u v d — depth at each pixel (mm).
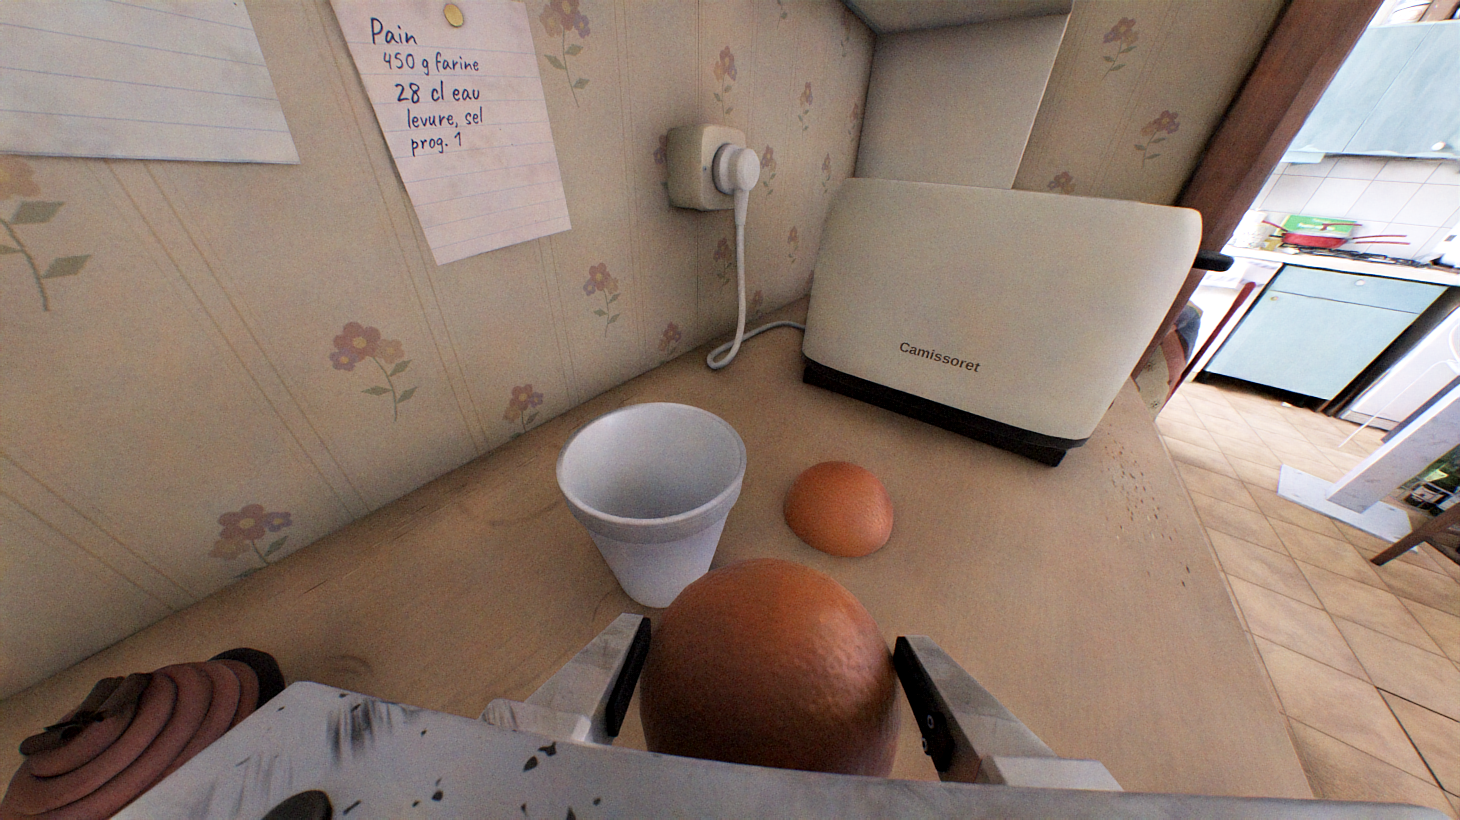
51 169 111
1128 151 460
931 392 310
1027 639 175
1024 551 219
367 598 187
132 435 146
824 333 350
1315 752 724
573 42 230
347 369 203
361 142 173
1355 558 1156
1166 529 231
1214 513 1349
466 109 199
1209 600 188
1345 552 1178
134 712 94
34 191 110
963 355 283
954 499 257
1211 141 408
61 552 139
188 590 176
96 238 123
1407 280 1739
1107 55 434
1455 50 1404
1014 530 233
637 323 375
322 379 195
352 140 170
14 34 97
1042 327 245
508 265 256
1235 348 2129
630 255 337
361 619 178
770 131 423
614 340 360
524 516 240
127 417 144
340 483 219
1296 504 1384
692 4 284
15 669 137
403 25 165
